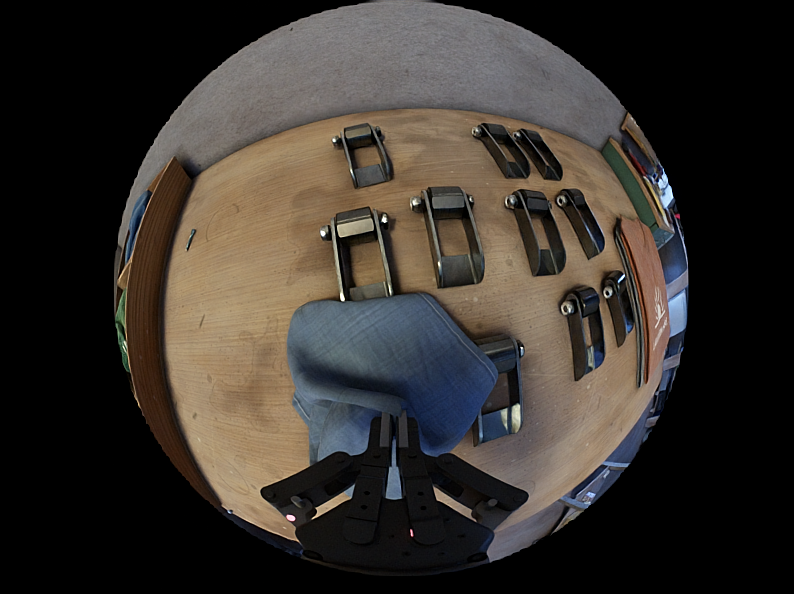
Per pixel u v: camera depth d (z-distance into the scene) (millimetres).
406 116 329
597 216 289
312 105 291
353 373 183
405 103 332
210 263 241
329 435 146
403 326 190
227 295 229
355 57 205
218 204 270
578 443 182
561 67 142
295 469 175
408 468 88
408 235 256
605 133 298
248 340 216
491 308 235
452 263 244
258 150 306
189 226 260
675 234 649
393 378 173
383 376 174
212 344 210
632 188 309
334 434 146
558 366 217
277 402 199
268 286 235
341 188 274
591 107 226
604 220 289
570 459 174
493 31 115
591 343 225
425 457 100
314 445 174
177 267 237
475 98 319
